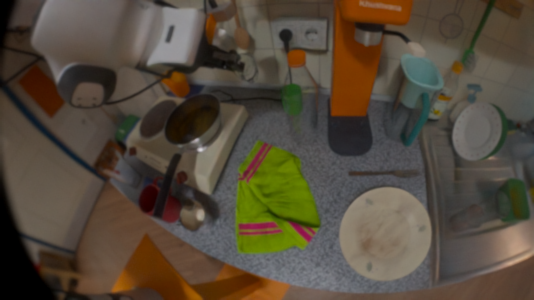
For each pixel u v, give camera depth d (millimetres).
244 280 654
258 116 582
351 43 368
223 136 451
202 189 370
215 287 425
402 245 290
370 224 332
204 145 423
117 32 92
